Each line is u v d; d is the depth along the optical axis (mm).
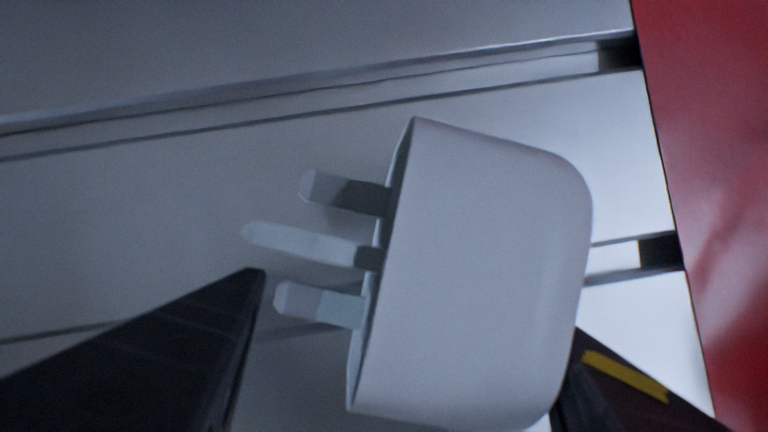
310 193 122
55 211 148
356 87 166
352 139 153
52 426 66
